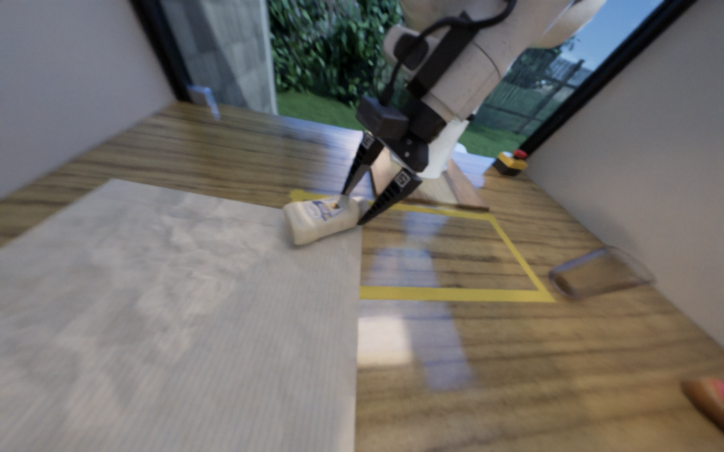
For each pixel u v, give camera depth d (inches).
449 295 11.17
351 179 12.25
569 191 22.62
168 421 5.86
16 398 5.51
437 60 6.50
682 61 16.10
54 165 10.72
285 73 111.91
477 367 8.93
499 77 7.00
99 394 5.90
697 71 15.40
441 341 9.34
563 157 23.50
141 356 6.64
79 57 11.34
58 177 10.45
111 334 6.84
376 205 11.02
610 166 19.58
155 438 5.60
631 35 18.07
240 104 39.75
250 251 10.13
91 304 7.25
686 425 9.36
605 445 8.05
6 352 6.02
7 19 8.74
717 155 14.30
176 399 6.18
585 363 10.30
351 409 6.98
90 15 11.66
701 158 14.90
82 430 5.41
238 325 7.87
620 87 19.41
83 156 11.77
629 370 10.63
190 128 16.27
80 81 11.49
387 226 13.84
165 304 7.78
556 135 24.42
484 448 7.12
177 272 8.66
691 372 11.49
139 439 5.53
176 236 9.75
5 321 6.46
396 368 8.16
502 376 8.92
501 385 8.66
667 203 16.17
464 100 7.17
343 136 22.13
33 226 8.58
